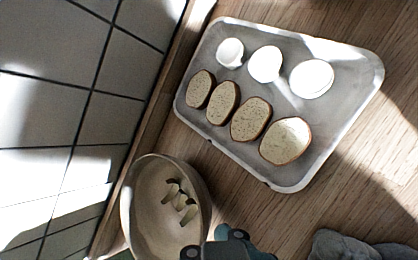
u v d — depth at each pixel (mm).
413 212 175
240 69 289
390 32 195
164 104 352
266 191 255
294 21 251
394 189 184
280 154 226
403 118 184
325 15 230
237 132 261
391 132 188
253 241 259
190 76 340
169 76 327
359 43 209
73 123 258
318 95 217
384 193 188
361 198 198
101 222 403
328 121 218
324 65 203
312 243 220
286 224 237
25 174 242
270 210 250
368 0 207
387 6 198
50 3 183
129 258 315
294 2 253
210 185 307
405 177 180
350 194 203
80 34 214
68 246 369
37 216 285
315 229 219
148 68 309
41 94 214
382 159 191
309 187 226
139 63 292
